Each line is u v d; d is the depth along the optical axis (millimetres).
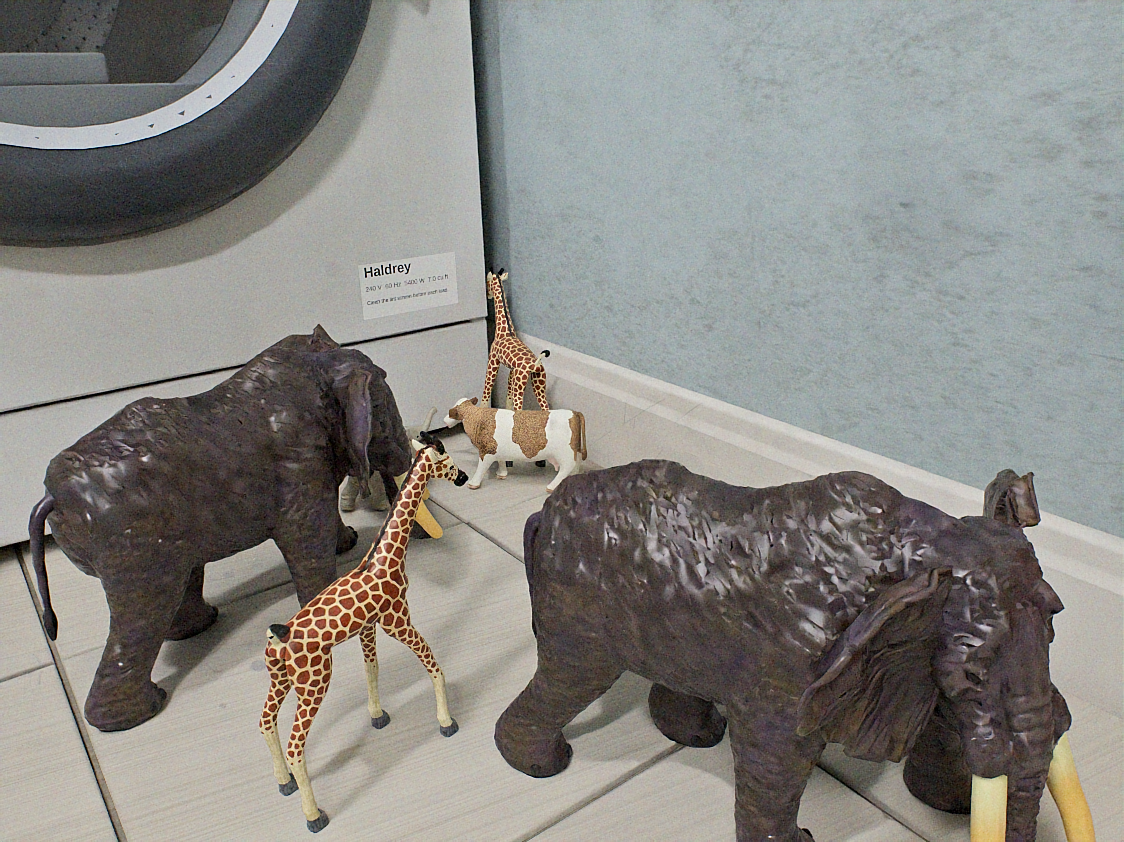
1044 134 468
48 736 505
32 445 673
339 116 741
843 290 592
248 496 535
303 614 427
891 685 359
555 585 418
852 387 605
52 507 483
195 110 641
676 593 389
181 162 636
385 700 527
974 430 540
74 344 668
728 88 630
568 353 855
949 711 360
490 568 669
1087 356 477
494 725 504
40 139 591
